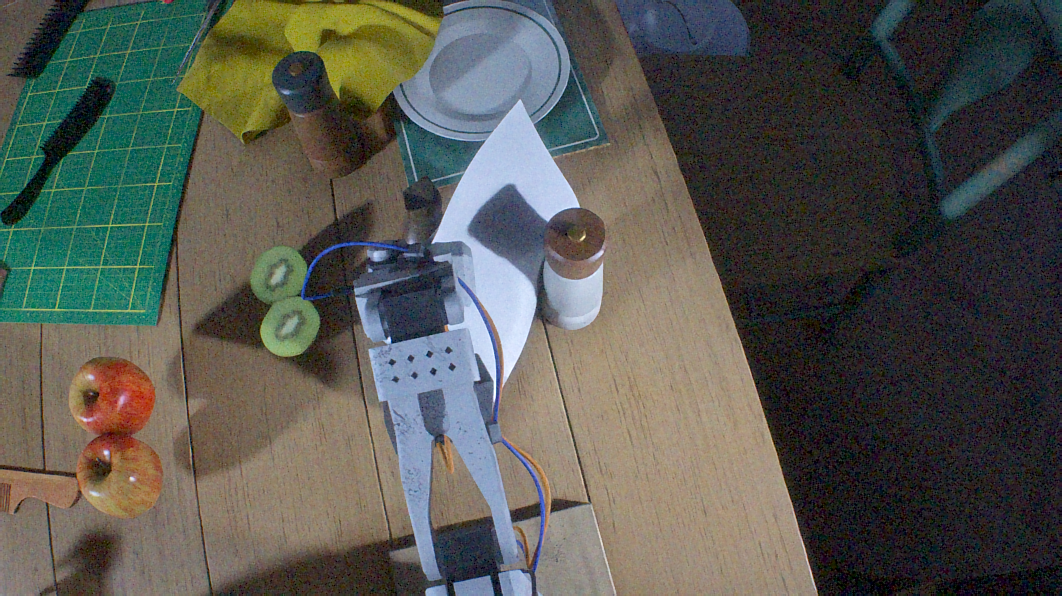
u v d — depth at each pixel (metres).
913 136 1.658
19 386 0.672
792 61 1.175
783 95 1.149
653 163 0.762
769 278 1.035
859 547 1.323
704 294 0.710
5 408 0.663
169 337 0.694
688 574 0.617
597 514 0.637
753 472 0.649
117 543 0.619
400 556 0.610
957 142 1.656
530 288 0.633
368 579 0.615
